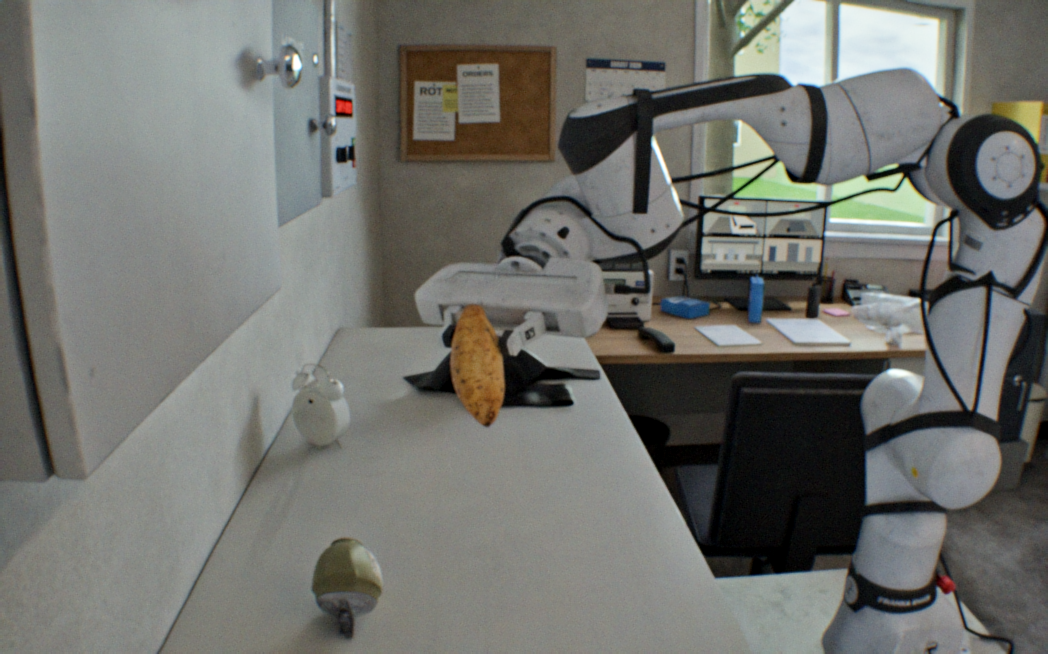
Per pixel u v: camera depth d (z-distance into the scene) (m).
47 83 0.231
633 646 0.662
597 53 2.517
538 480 0.999
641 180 0.737
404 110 2.509
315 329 1.465
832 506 1.501
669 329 2.330
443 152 2.569
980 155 0.621
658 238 0.771
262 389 1.062
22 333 0.251
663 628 0.687
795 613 0.984
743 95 0.700
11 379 0.250
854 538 1.529
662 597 0.738
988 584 2.059
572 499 0.948
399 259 2.686
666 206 0.763
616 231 0.776
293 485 0.969
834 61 2.634
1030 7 2.531
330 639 0.665
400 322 2.754
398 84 2.504
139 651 0.586
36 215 0.234
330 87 1.220
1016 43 2.574
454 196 2.633
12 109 0.223
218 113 0.429
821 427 1.432
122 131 0.297
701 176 0.830
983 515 2.484
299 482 0.978
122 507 0.583
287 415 1.215
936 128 0.685
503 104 2.534
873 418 0.844
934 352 0.701
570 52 2.511
